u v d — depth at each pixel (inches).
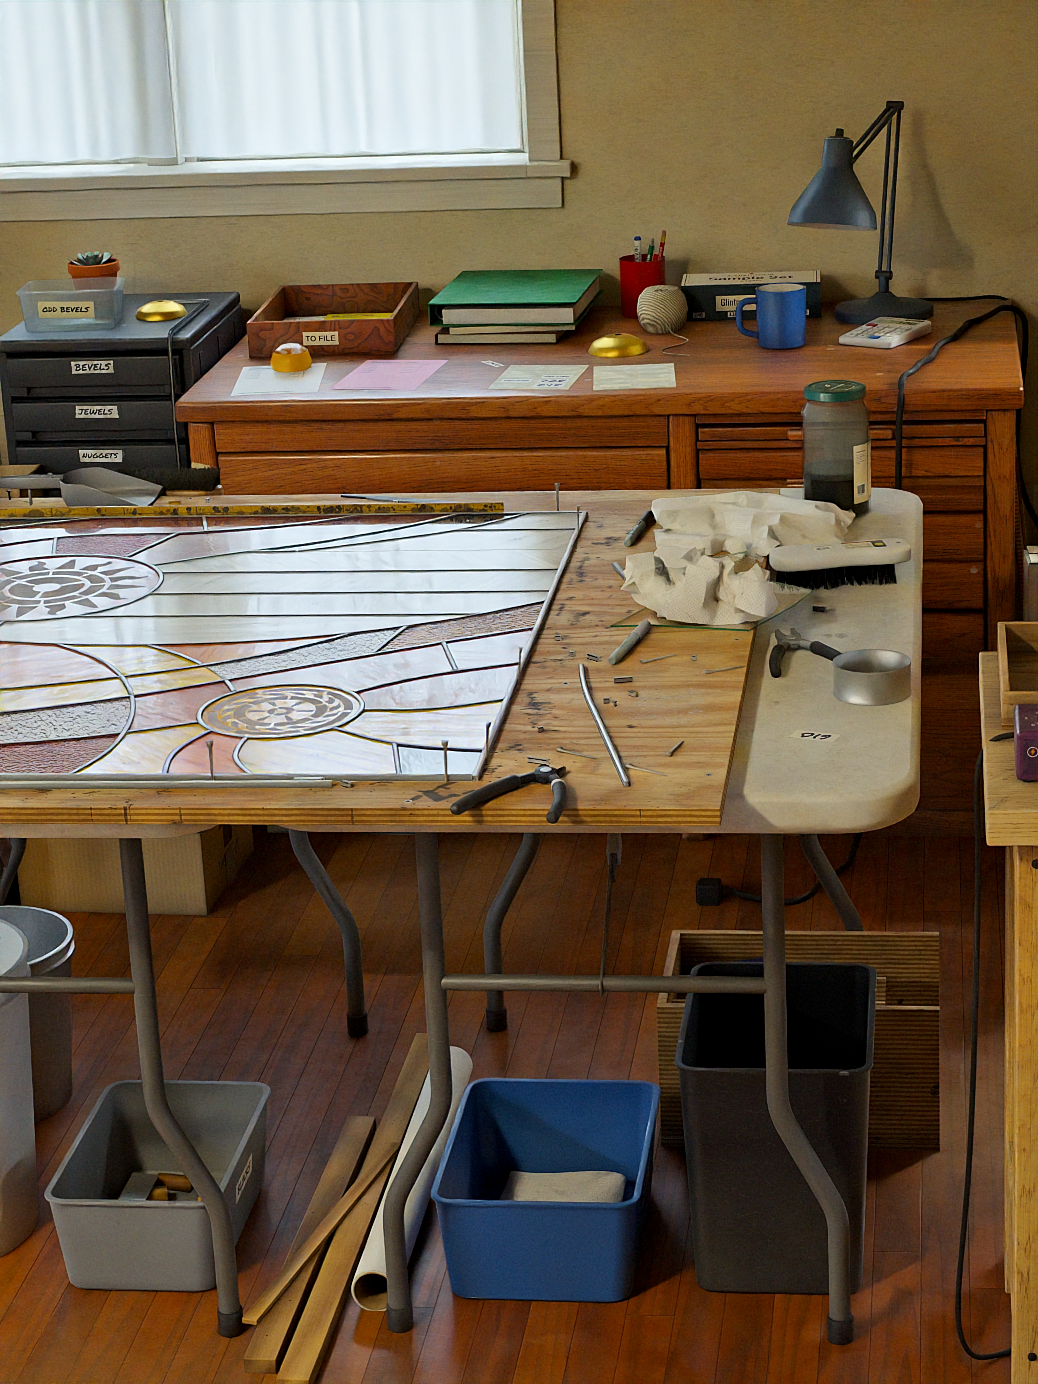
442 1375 133.10
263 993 173.52
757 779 120.01
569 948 177.64
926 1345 133.58
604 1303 138.38
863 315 199.26
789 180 205.86
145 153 213.06
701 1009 145.68
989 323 197.92
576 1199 146.27
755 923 179.90
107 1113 149.95
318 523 157.16
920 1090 150.10
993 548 184.07
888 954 158.07
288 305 210.20
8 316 216.30
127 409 194.64
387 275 211.68
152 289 214.25
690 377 186.71
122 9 210.18
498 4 205.75
